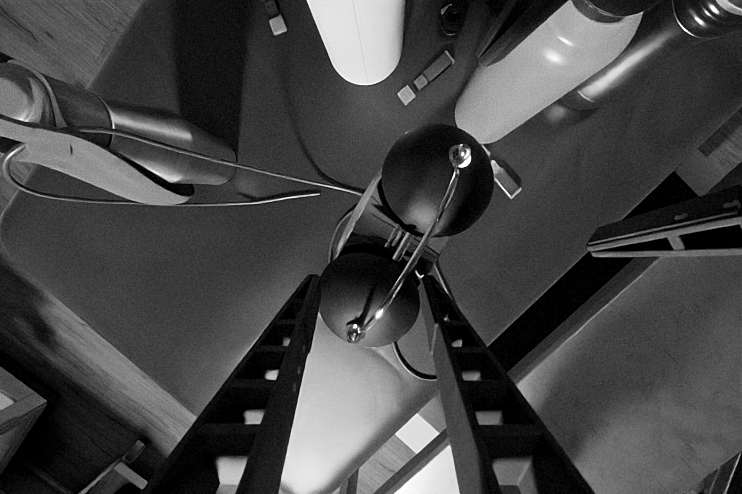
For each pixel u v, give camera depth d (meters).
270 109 0.387
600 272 0.740
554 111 0.368
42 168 0.421
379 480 1.216
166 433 1.245
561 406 0.465
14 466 1.273
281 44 0.375
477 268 0.401
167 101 0.395
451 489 0.495
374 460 1.205
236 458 0.075
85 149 0.207
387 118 0.380
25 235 0.435
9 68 0.183
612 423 0.463
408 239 0.134
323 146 0.390
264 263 0.417
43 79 0.186
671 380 0.449
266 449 0.070
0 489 1.206
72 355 1.222
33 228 0.432
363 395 0.436
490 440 0.072
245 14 0.374
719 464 0.462
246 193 0.405
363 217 0.147
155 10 0.382
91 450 1.279
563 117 0.368
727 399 0.448
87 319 0.450
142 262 0.429
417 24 0.363
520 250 0.395
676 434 0.460
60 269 0.439
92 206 0.421
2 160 0.184
